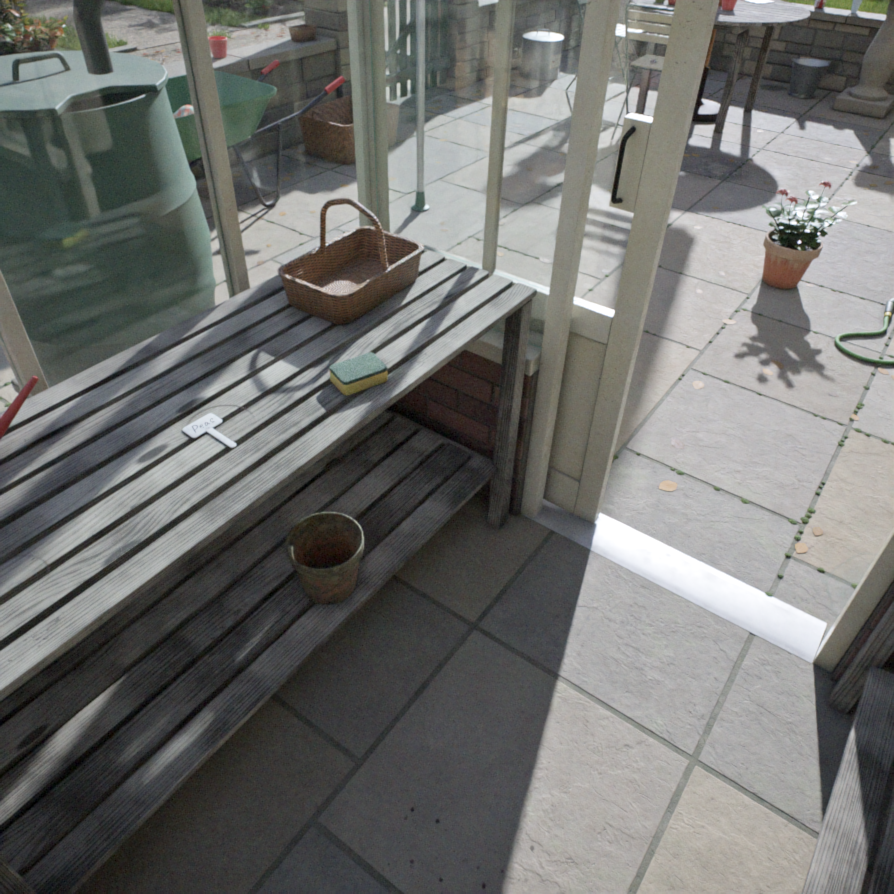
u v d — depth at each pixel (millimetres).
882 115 5490
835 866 1278
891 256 3654
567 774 1587
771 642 1864
